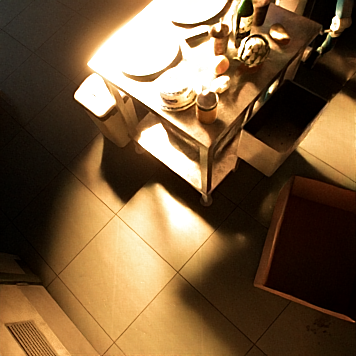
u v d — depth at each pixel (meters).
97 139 2.211
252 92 1.097
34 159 2.275
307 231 1.700
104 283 1.862
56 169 2.204
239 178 1.891
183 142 1.811
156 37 1.271
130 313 1.772
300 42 1.122
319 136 1.867
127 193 2.022
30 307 1.574
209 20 1.247
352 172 1.756
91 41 2.542
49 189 2.163
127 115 1.686
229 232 1.800
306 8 2.195
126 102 1.779
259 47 1.004
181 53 1.222
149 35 1.283
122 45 1.286
